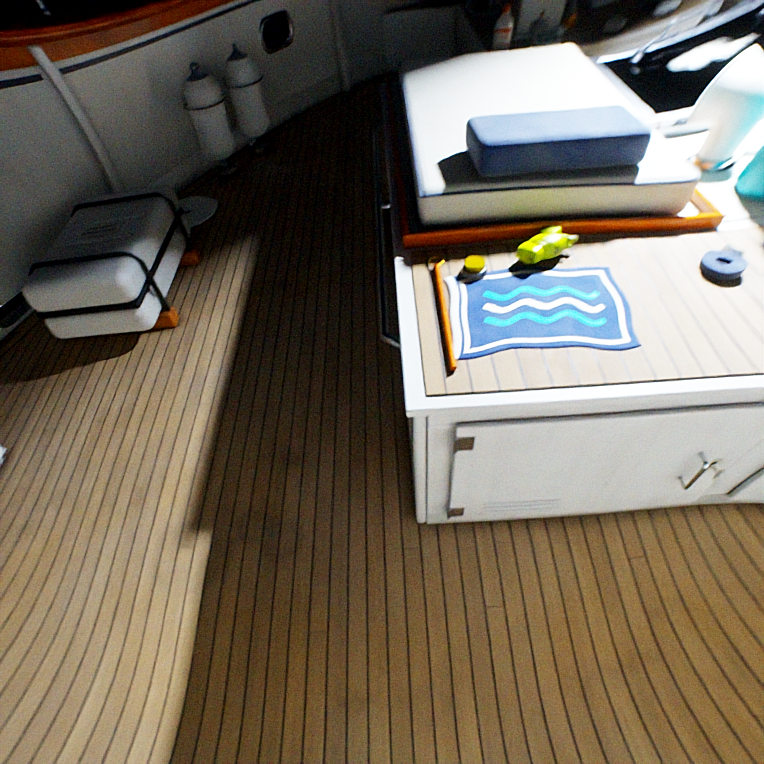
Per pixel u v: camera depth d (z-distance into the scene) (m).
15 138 2.001
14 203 2.044
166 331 2.042
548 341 1.001
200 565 1.374
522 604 1.225
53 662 1.239
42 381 1.927
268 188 2.756
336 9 3.226
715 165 1.366
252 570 1.353
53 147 2.123
